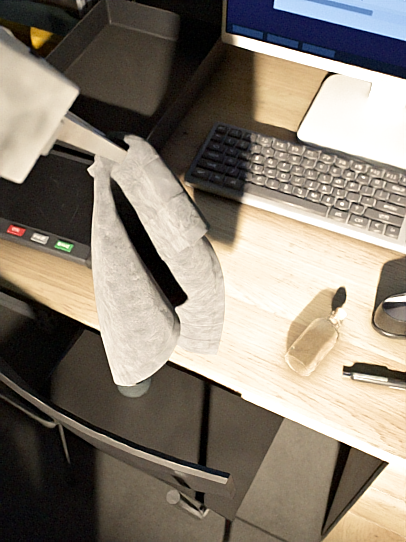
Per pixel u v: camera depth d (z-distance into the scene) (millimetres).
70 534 1354
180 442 1006
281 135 995
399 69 861
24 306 1573
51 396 1057
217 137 964
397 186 895
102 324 536
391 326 761
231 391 768
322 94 1030
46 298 835
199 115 1028
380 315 763
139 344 505
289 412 736
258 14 896
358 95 1025
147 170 429
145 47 1131
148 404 1046
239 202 919
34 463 1445
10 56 256
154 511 1375
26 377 1569
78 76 1091
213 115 1027
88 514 1376
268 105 1037
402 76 867
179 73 1086
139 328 495
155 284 496
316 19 861
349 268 846
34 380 1564
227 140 960
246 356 777
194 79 1007
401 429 717
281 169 925
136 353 512
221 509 943
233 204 917
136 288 474
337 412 731
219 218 903
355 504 968
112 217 439
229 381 758
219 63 1090
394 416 726
